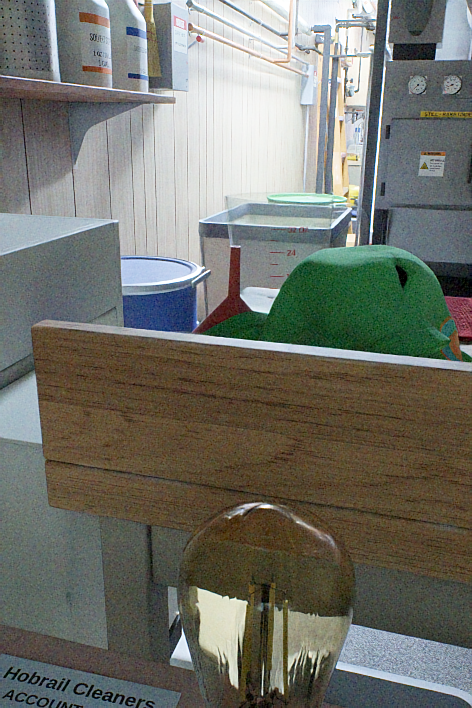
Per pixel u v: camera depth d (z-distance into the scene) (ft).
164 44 7.368
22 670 1.089
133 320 5.209
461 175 7.934
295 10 12.194
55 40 4.307
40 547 1.971
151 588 1.651
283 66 13.170
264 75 12.549
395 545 1.327
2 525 1.985
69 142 6.031
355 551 1.358
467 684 4.567
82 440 1.461
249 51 10.703
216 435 1.360
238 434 1.345
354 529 1.342
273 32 12.169
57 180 5.903
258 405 1.311
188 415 1.363
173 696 1.044
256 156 12.608
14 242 2.363
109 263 2.919
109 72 5.034
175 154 8.578
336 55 16.366
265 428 1.323
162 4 7.235
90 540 2.100
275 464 1.344
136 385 1.375
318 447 1.304
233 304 2.099
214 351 1.299
